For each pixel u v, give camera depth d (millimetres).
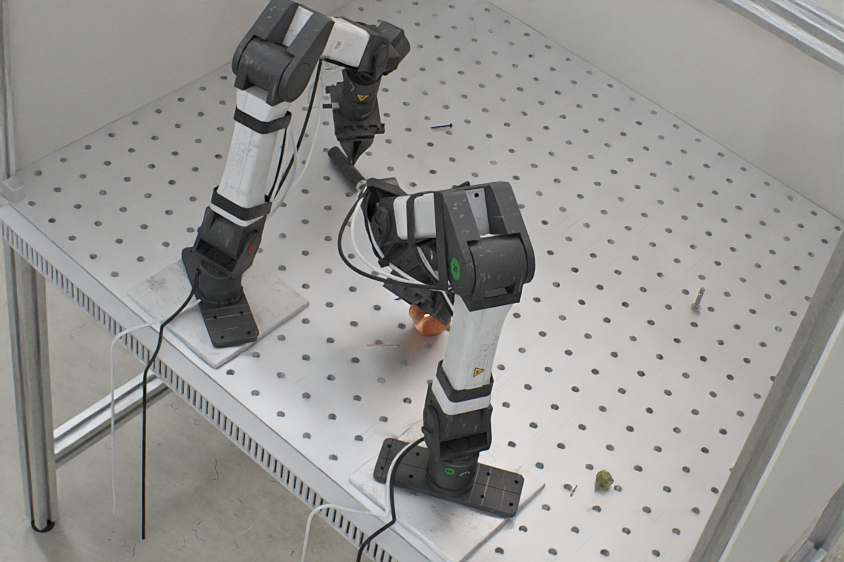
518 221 1687
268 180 2321
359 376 2040
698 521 1943
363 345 2086
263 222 2036
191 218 2224
